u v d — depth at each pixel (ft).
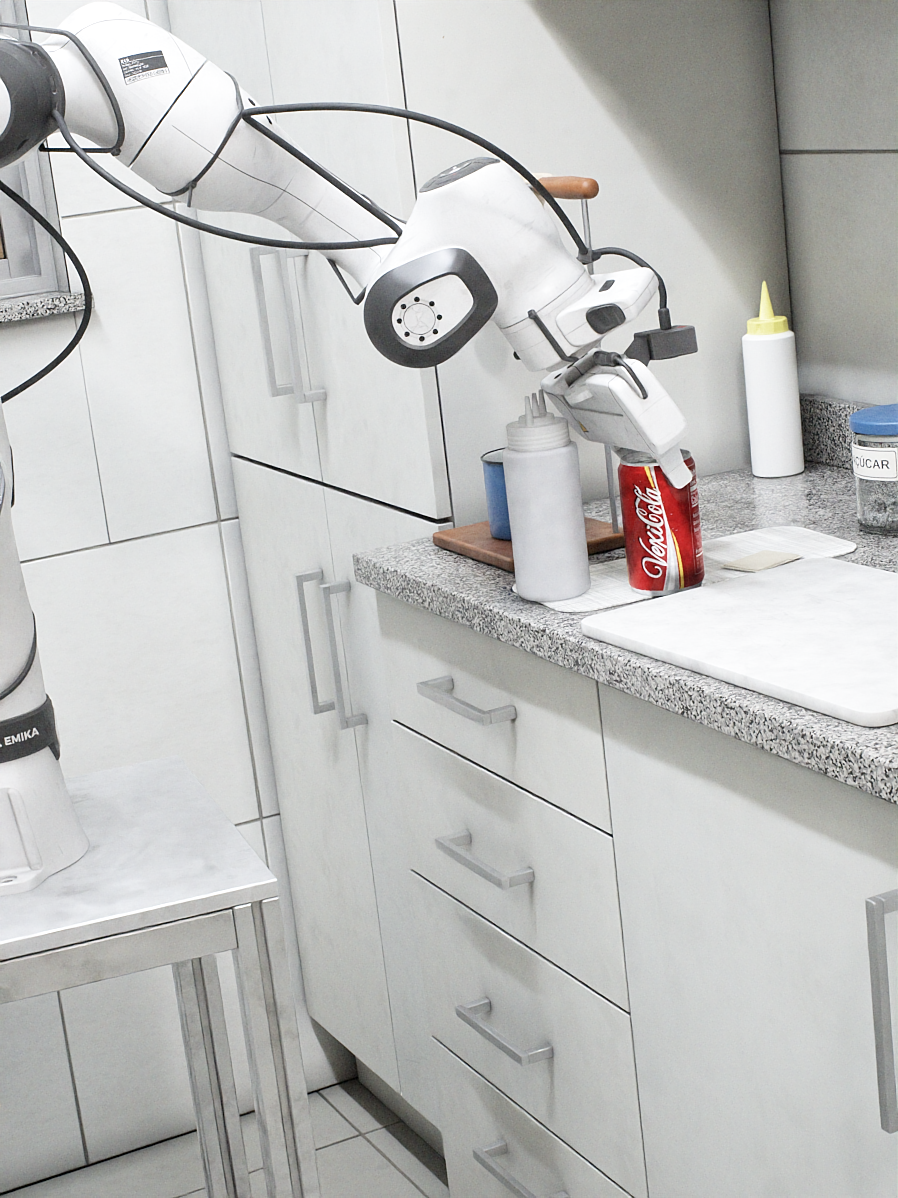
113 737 9.083
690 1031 5.901
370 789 8.409
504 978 6.960
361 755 8.419
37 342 8.648
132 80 5.694
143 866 6.177
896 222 7.181
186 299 8.893
